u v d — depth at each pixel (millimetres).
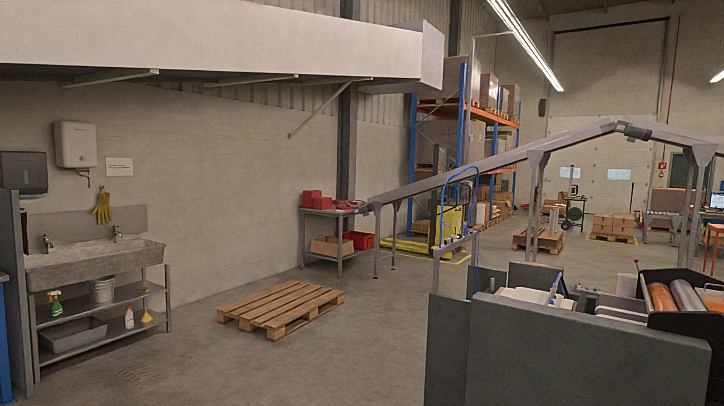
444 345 2255
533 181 4440
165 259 4270
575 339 1773
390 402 2835
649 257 7421
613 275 6174
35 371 2937
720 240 7432
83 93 3482
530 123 14094
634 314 2114
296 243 6065
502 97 10233
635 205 12578
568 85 13357
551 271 2619
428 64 6247
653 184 12342
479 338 2011
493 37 14178
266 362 3332
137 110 3886
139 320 3741
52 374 3071
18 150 3135
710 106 11469
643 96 12289
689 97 11703
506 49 14314
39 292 3334
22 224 2844
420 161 8610
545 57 13658
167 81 3849
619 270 6470
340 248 5636
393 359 3437
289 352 3510
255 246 5356
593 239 8981
